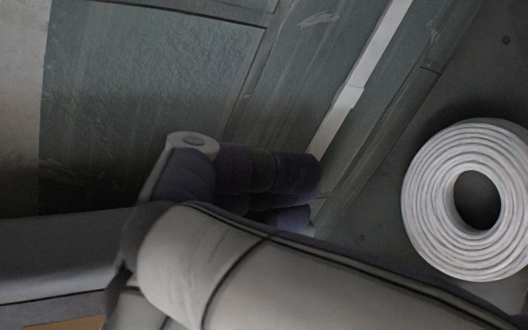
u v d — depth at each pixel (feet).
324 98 1.154
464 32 1.271
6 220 0.643
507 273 1.053
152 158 0.981
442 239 1.232
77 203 0.952
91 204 0.982
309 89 1.092
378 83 1.234
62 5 0.600
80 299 0.679
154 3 0.692
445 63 1.353
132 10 0.679
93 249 0.684
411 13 1.064
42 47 0.634
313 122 1.211
